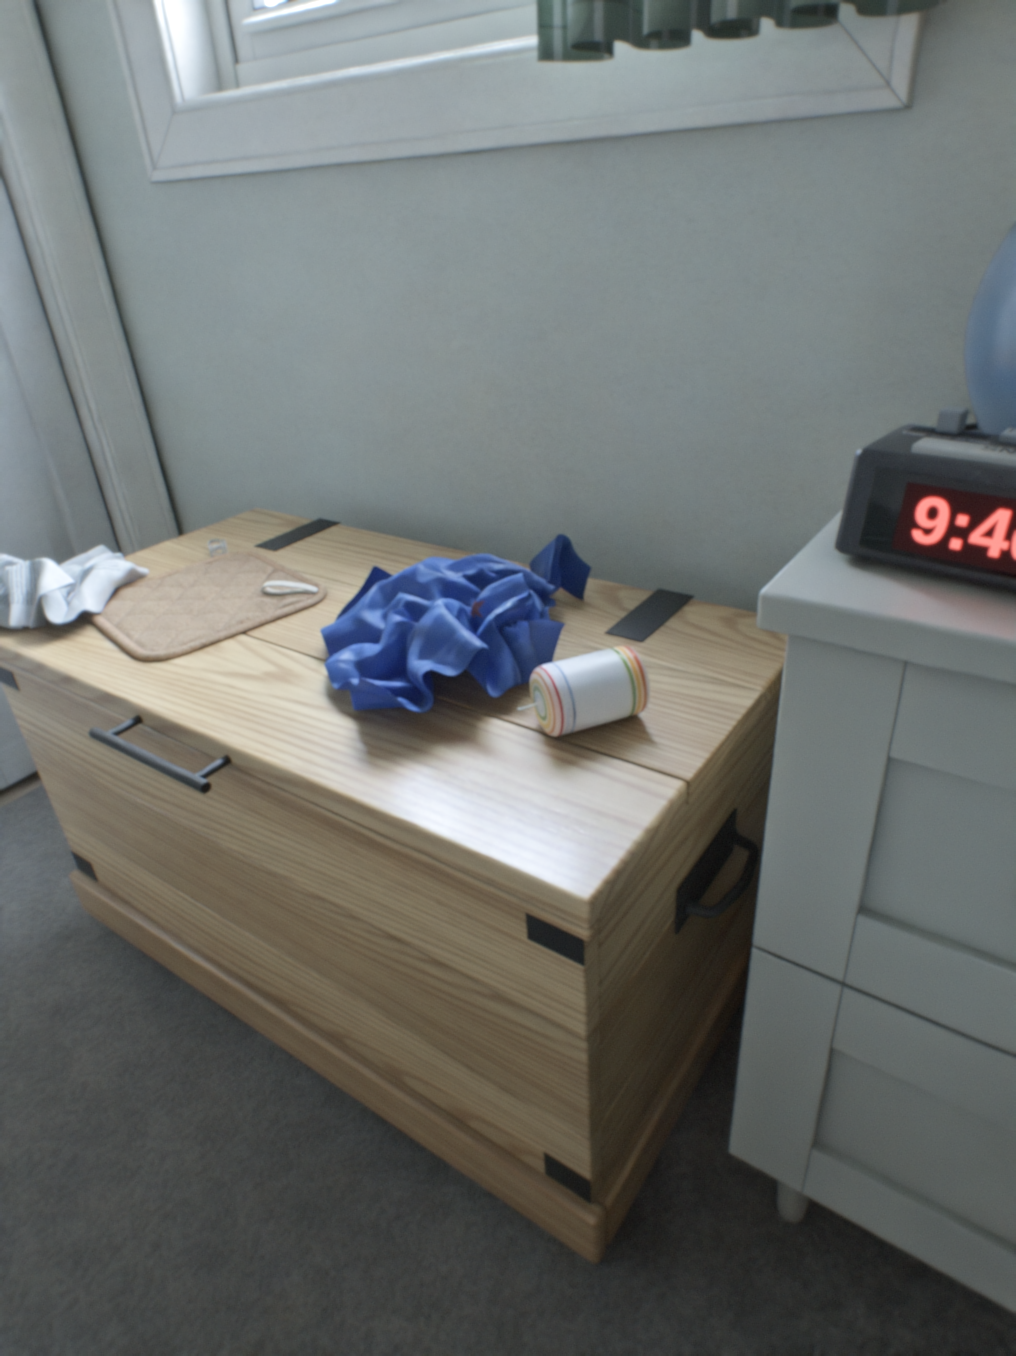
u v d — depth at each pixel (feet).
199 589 3.019
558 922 1.706
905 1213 1.953
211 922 2.954
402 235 3.211
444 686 2.378
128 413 4.532
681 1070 2.606
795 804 1.618
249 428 4.225
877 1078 1.850
